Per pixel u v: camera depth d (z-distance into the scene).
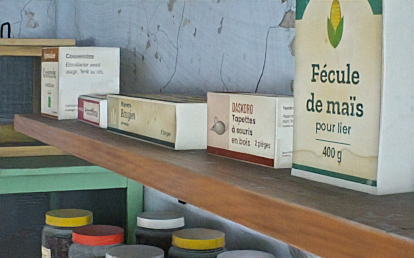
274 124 0.589
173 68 1.285
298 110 0.547
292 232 0.443
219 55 1.129
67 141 0.886
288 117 0.592
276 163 0.591
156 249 0.927
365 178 0.482
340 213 0.412
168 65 1.304
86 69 1.074
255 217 0.483
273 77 0.991
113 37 1.566
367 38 0.476
